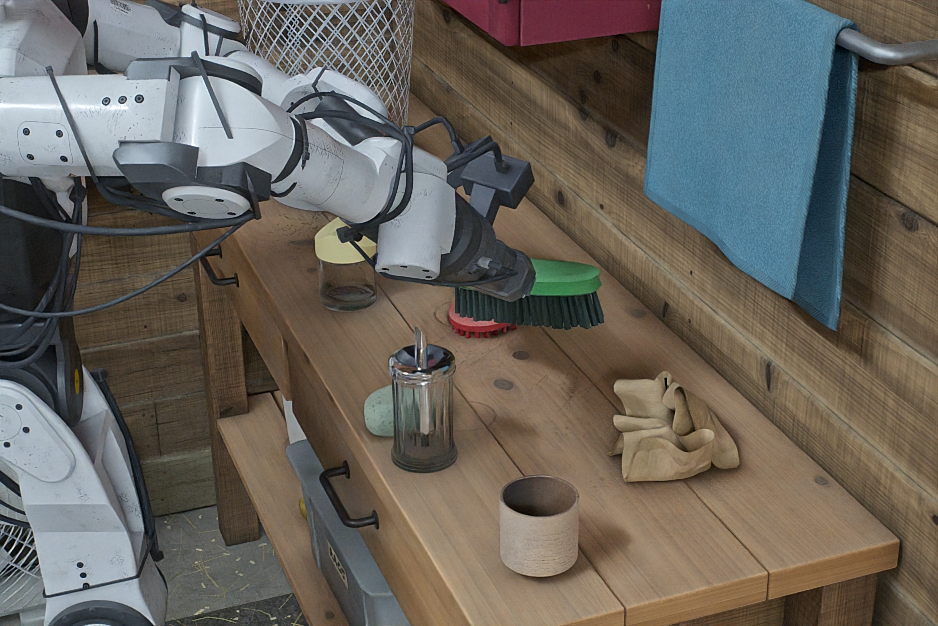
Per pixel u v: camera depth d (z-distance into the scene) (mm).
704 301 1979
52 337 1631
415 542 1664
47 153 1384
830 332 1707
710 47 1656
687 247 1998
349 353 2022
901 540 1644
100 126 1363
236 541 3208
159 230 1417
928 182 1493
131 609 1906
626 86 2087
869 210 1597
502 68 2508
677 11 1711
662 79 1760
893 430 1623
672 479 1737
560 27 1853
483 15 1892
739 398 1904
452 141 1833
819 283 1606
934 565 1594
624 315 2109
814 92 1481
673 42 1727
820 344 1731
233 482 3147
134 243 3022
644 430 1730
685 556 1613
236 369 3042
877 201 1581
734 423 1851
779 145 1546
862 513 1679
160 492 3272
